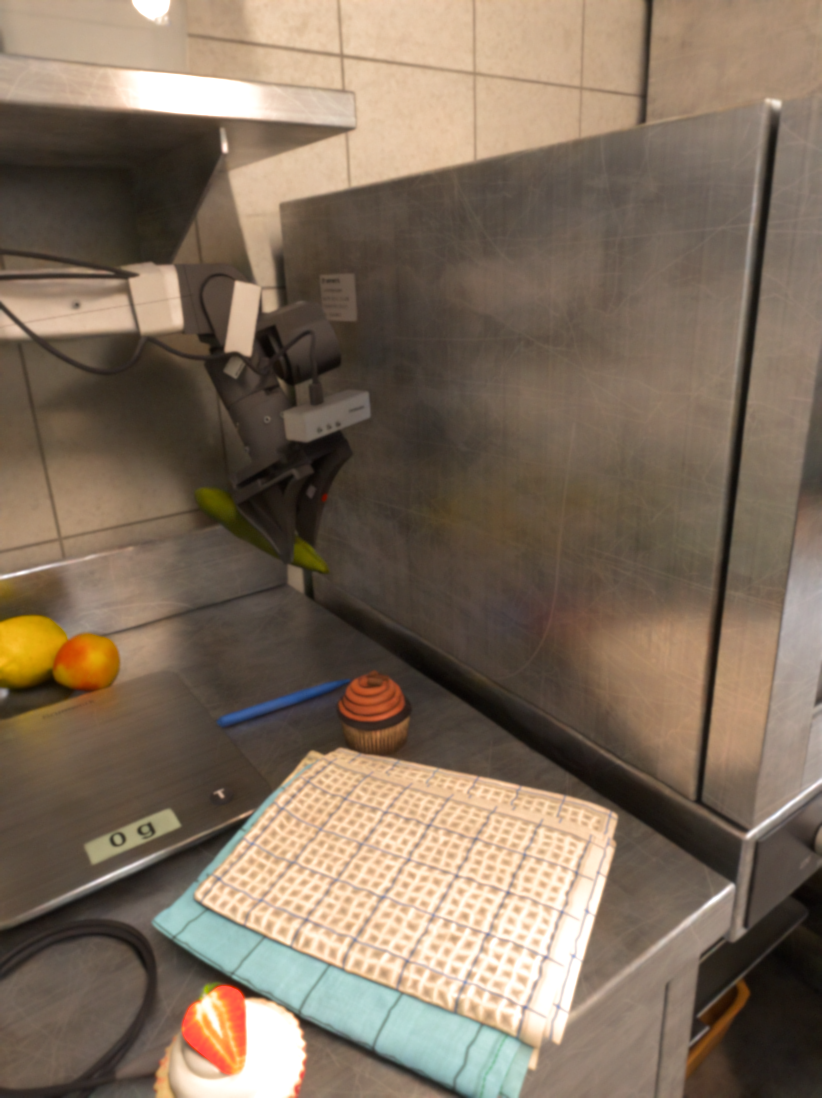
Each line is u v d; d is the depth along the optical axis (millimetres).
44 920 479
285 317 696
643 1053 486
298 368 707
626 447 503
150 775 580
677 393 462
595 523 542
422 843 500
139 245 788
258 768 618
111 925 469
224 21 783
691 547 479
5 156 655
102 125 543
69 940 464
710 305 430
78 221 753
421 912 446
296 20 824
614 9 1073
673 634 507
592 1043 424
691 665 500
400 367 700
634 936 450
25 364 758
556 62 1039
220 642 834
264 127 577
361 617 882
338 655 795
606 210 474
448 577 713
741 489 444
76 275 584
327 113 585
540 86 1034
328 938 432
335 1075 379
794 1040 1115
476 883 466
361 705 615
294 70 837
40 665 721
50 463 796
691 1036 695
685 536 481
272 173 852
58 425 791
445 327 632
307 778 563
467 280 596
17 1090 370
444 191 594
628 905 471
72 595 827
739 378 428
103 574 840
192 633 858
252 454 700
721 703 490
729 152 401
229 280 642
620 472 512
